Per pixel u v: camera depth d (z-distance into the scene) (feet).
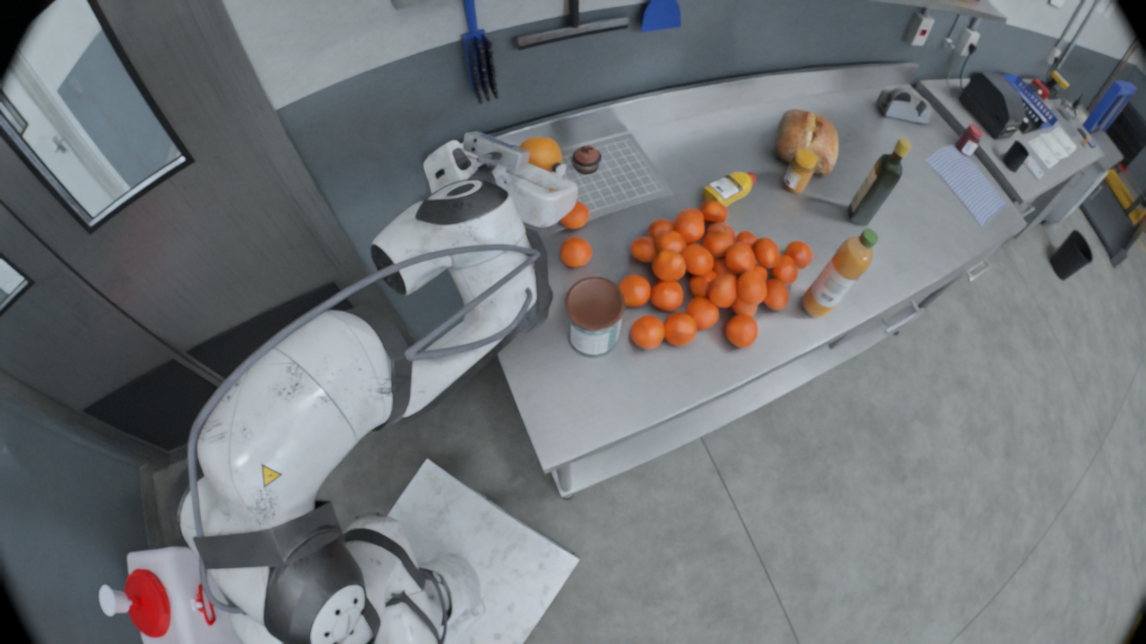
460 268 1.646
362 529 1.947
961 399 5.861
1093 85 6.898
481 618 2.860
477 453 5.641
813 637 4.610
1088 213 7.755
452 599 2.398
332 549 1.029
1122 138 8.347
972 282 6.772
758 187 3.596
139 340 3.444
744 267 2.932
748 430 5.761
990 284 6.771
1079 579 4.277
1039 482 5.175
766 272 3.043
